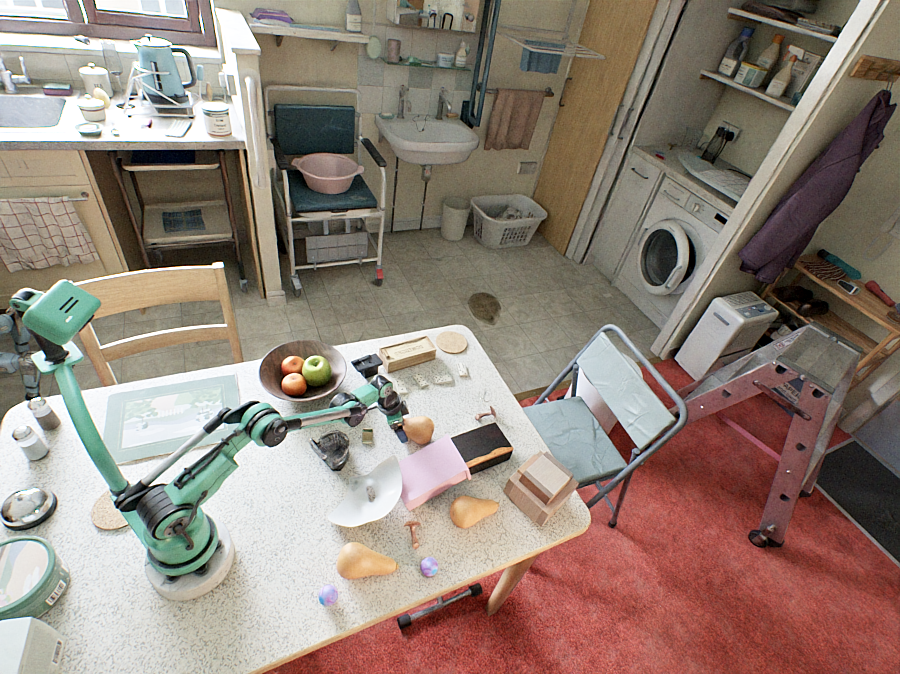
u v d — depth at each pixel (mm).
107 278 1266
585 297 3136
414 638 1506
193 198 2626
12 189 1769
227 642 810
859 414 2521
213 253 2794
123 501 740
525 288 3090
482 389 1360
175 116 2051
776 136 2665
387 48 2471
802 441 1715
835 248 2501
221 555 869
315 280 2773
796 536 2041
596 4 2764
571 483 1072
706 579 1824
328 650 1440
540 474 1041
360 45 2463
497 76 2904
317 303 2625
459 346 1468
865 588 1913
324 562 936
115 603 823
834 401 1936
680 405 1362
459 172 3259
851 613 1823
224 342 2293
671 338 2703
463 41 2606
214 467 767
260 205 2155
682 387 2640
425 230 3417
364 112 2705
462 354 1453
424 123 2788
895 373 2361
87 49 2013
